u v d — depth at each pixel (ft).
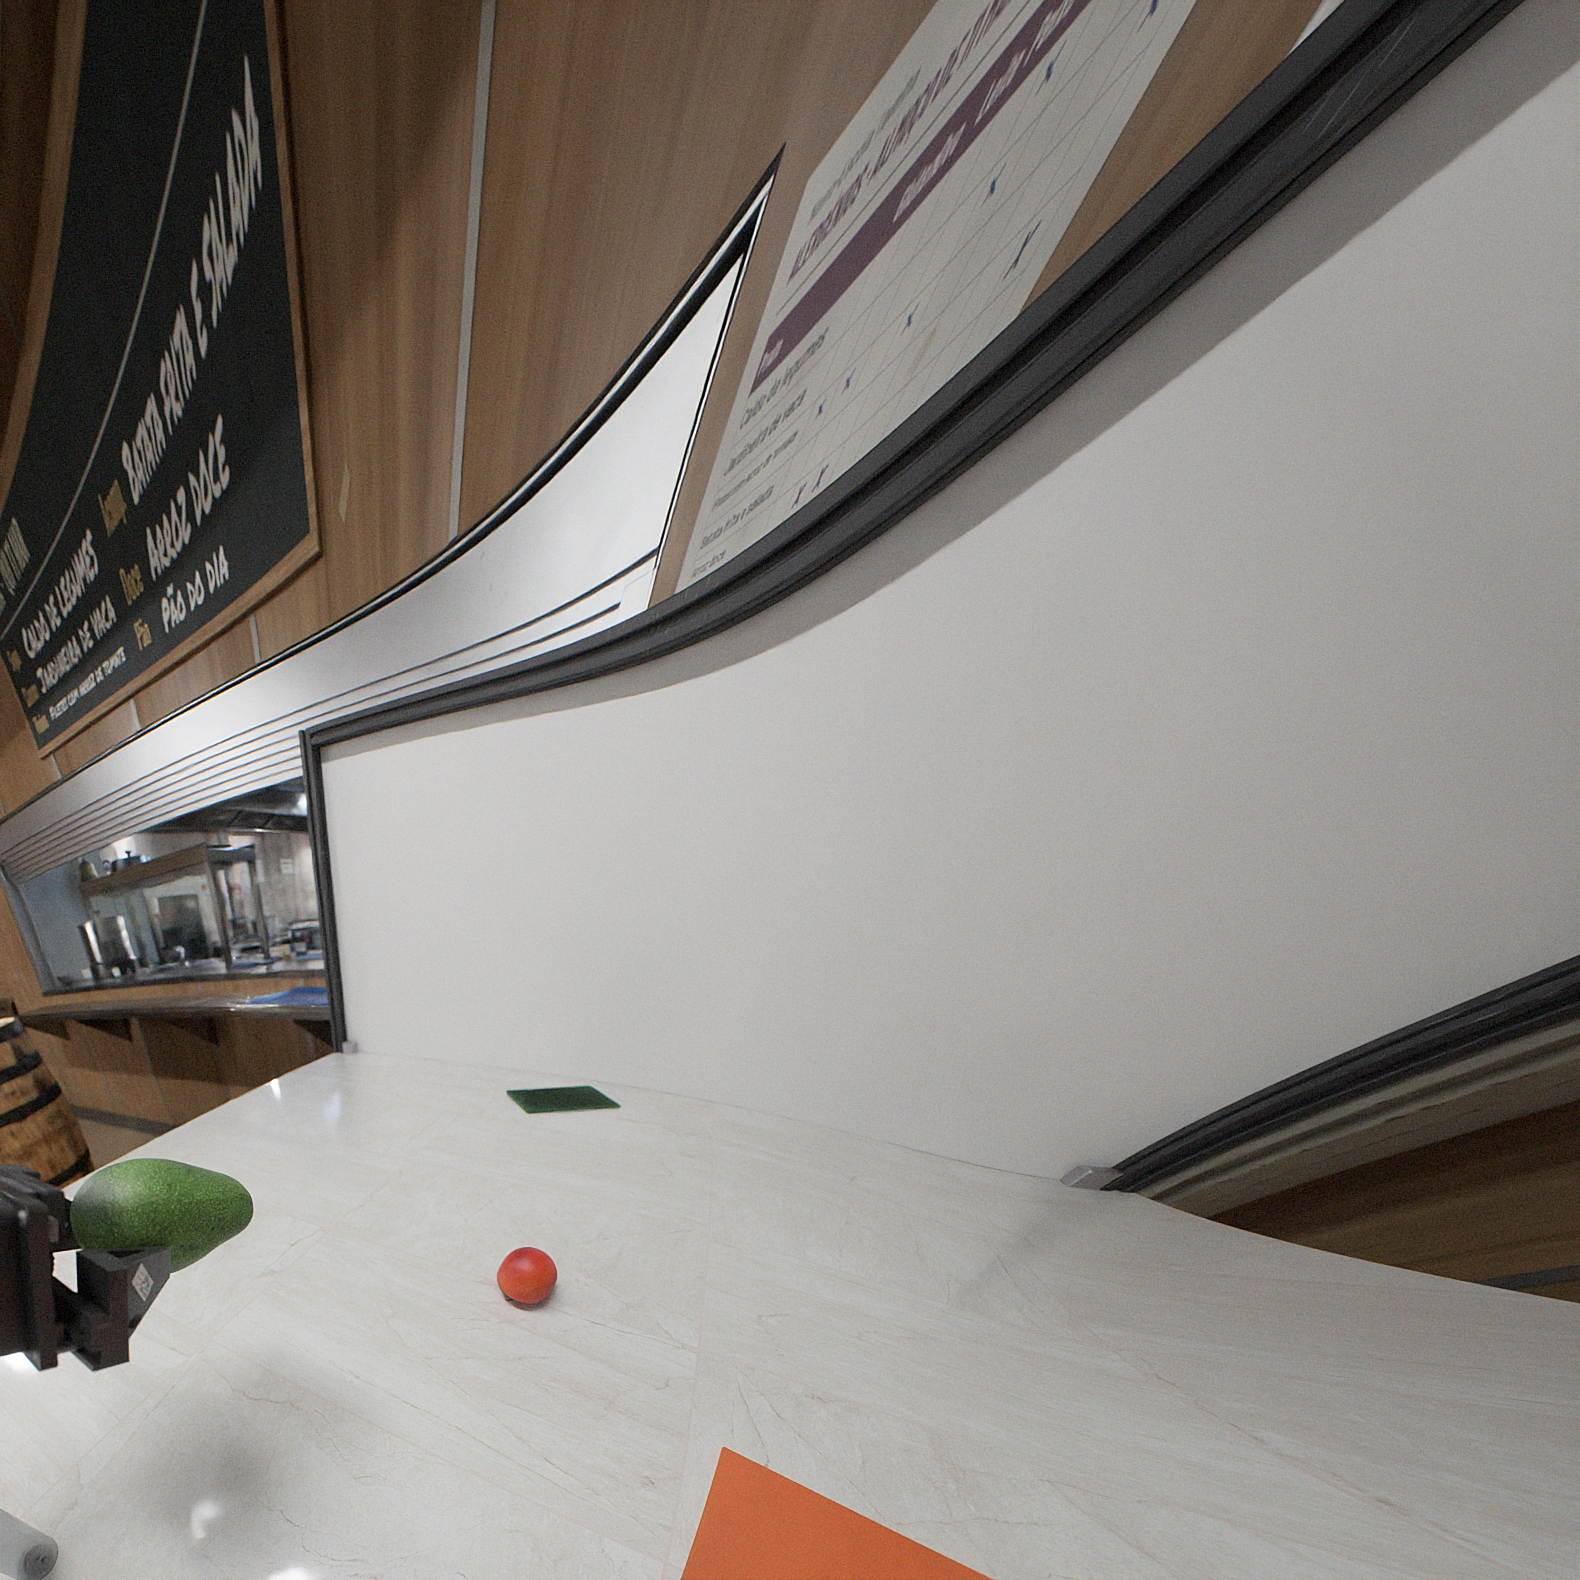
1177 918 1.375
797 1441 1.000
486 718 1.893
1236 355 1.123
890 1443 0.957
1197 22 1.585
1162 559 1.189
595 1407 1.129
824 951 1.843
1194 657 1.218
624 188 1.876
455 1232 1.717
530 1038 2.946
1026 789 1.345
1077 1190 1.733
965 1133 1.921
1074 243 1.660
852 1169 1.950
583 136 1.891
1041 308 1.117
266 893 15.009
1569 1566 0.754
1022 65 1.636
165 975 6.476
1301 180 1.074
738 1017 2.245
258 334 2.379
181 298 2.481
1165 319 1.128
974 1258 1.425
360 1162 2.187
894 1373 1.103
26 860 6.153
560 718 1.767
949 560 1.248
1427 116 1.063
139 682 3.613
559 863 2.209
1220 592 1.189
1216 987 1.418
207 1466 1.077
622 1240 1.623
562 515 2.165
